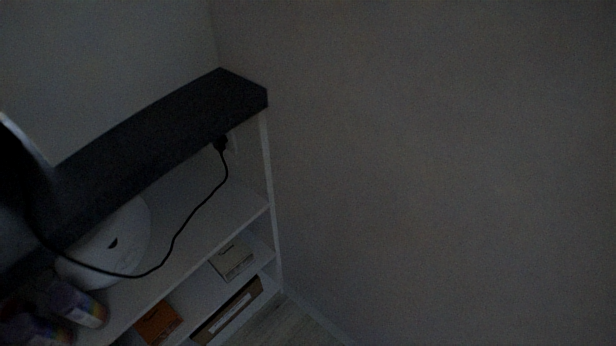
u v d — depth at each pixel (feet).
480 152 0.932
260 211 2.399
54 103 1.122
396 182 1.349
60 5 0.942
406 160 1.220
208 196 2.446
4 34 0.881
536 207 0.878
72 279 1.714
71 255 1.671
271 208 2.513
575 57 0.581
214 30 1.538
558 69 0.614
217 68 1.725
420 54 0.866
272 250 3.201
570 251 0.866
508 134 0.813
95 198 1.153
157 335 2.458
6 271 0.966
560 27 0.569
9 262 0.976
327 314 3.553
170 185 2.559
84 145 1.355
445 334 1.859
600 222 0.746
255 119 1.750
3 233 1.058
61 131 1.217
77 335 1.789
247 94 1.535
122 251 1.884
